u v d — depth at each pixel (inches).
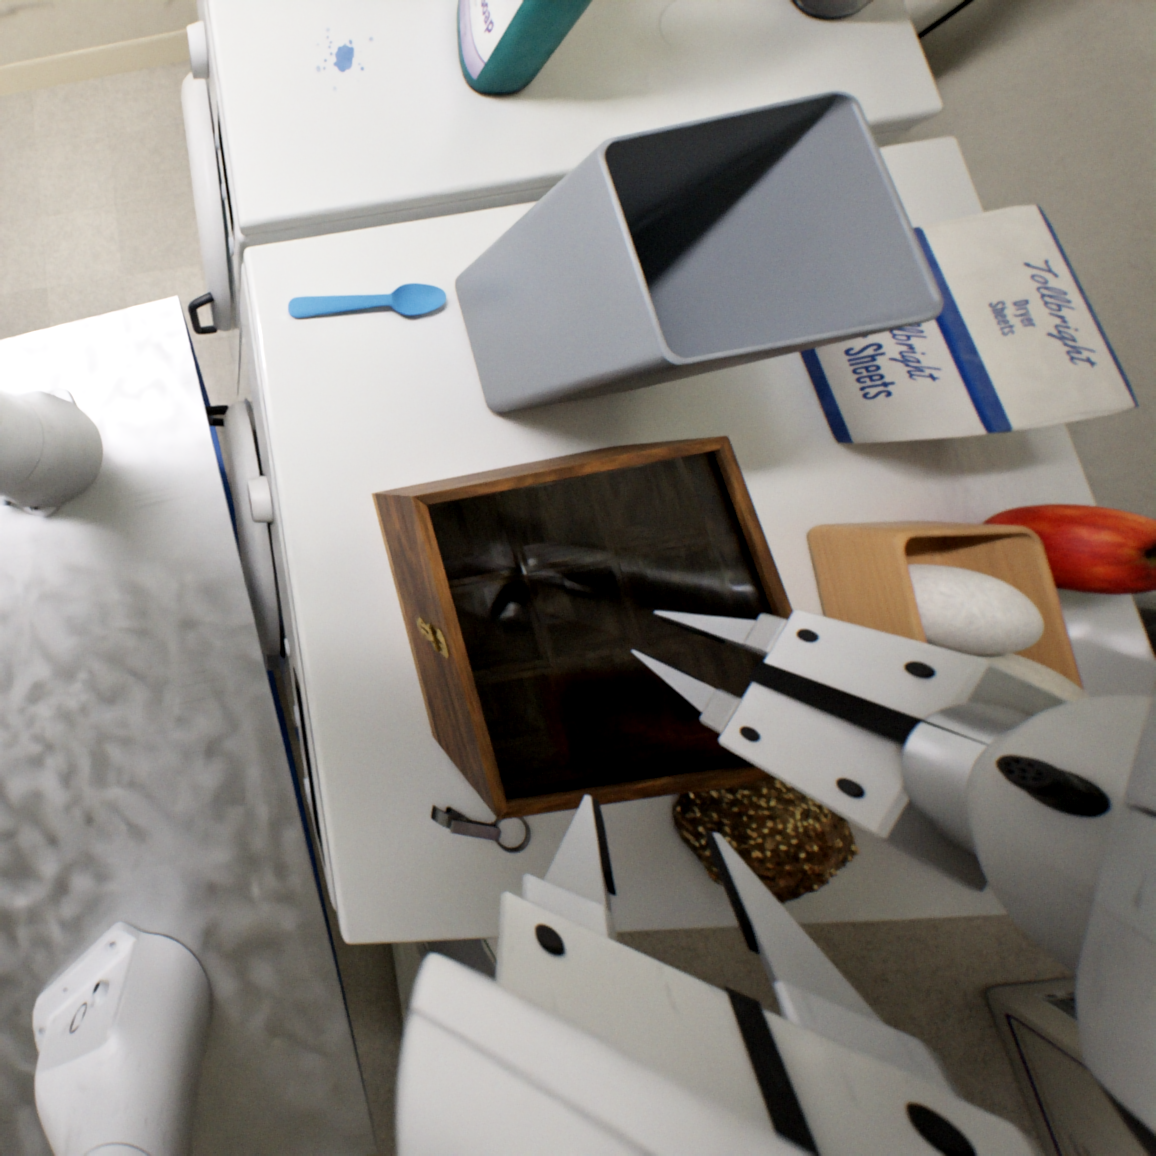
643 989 3.69
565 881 4.96
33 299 58.61
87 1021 16.78
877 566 12.05
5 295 59.04
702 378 14.42
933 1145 2.72
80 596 20.70
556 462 12.70
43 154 61.12
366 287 15.76
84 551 20.93
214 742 19.42
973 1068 13.56
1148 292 13.80
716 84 15.54
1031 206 11.49
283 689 50.09
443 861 13.41
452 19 16.72
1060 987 13.43
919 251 8.48
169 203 58.56
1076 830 4.04
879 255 8.95
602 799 10.25
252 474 23.33
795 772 6.43
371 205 16.27
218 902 18.64
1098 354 10.95
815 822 11.45
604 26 16.16
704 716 7.99
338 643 14.41
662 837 12.99
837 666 6.60
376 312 15.62
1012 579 11.78
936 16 16.99
